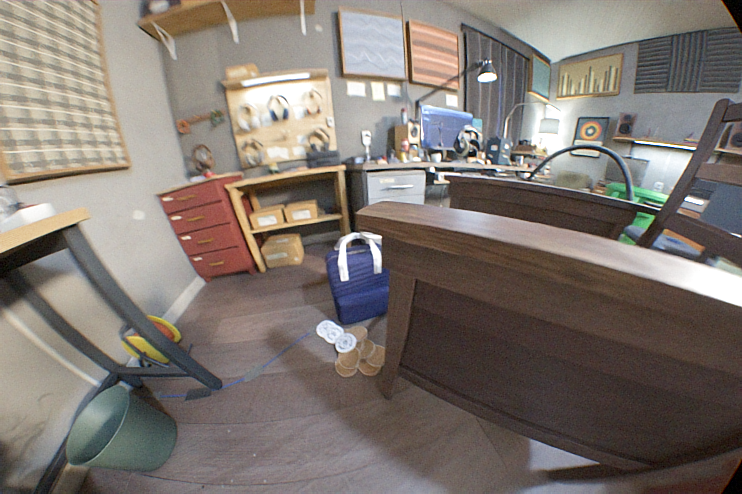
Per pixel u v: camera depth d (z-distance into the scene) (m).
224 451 0.311
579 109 1.141
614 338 0.069
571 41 0.726
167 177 0.864
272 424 0.412
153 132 0.703
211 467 0.260
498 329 0.152
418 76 1.119
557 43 0.843
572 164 1.462
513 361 0.160
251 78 0.833
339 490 0.258
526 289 0.115
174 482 0.189
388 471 0.295
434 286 0.186
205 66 0.760
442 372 0.258
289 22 0.765
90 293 0.345
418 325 0.243
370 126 1.309
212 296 1.019
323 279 1.153
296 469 0.301
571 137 1.365
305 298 0.993
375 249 0.678
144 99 0.581
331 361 0.636
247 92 0.933
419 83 1.170
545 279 0.102
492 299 0.140
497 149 1.381
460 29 0.965
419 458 0.315
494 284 0.133
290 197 1.431
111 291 0.224
